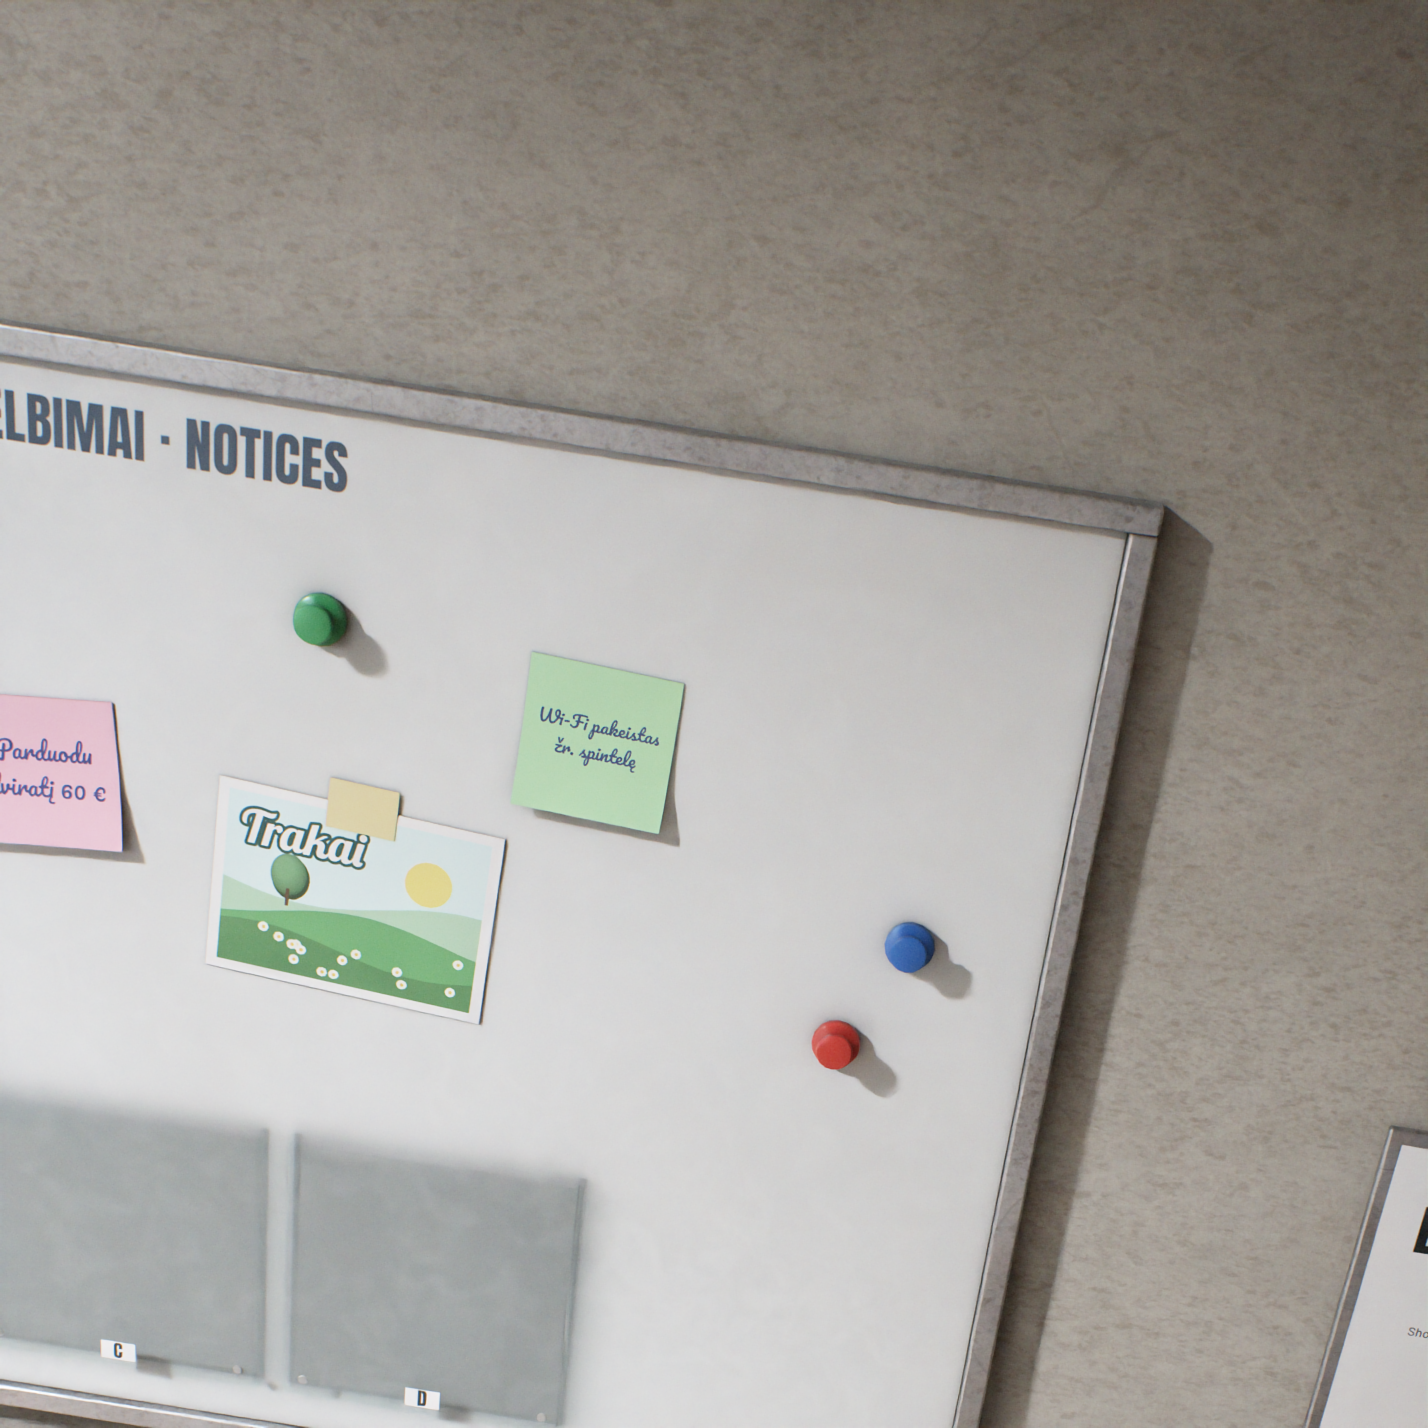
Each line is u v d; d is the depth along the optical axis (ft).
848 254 3.115
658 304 3.164
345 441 3.246
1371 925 3.518
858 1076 3.663
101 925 3.636
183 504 3.306
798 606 3.310
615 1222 3.826
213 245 3.171
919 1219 3.780
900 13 2.971
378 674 3.406
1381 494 3.213
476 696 3.411
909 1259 3.818
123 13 3.039
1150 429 3.194
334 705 3.434
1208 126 3.007
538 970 3.617
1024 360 3.163
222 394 3.228
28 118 3.110
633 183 3.092
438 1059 3.705
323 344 3.223
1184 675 3.355
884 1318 3.877
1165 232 3.072
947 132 3.034
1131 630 3.272
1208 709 3.377
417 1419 4.049
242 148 3.108
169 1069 3.751
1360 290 3.088
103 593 3.378
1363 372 3.138
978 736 3.382
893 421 3.215
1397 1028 3.596
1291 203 3.044
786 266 3.128
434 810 3.502
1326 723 3.374
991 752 3.393
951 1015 3.600
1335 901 3.504
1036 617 3.292
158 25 3.043
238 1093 3.763
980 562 3.261
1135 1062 3.658
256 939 3.622
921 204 3.078
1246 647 3.329
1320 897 3.503
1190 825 3.463
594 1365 3.967
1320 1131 3.692
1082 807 3.402
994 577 3.270
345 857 3.544
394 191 3.120
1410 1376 3.868
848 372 3.188
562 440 3.205
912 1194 3.759
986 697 3.354
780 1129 3.719
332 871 3.557
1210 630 3.321
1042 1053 3.599
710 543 3.277
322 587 3.349
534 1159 3.780
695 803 3.465
